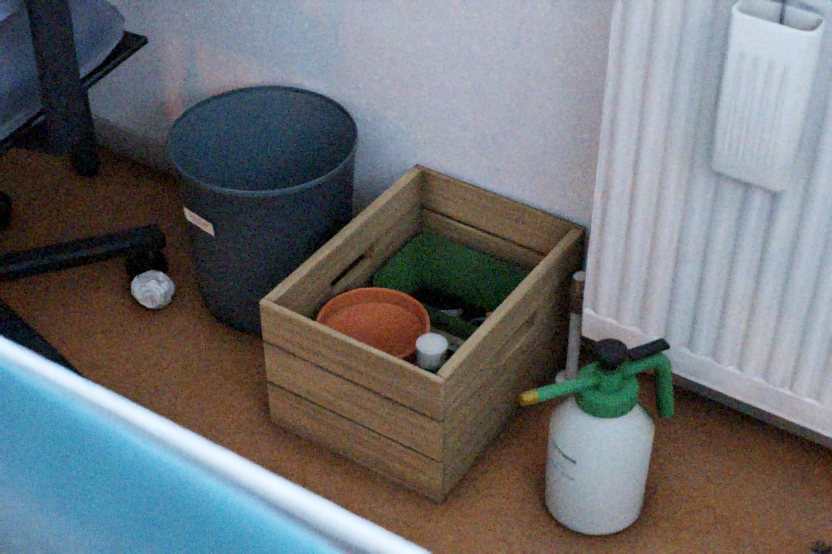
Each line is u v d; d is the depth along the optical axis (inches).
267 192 73.49
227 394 77.65
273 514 23.42
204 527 23.18
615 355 64.69
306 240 76.87
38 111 66.79
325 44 79.03
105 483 23.85
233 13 81.72
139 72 89.44
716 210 63.98
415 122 78.56
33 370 27.02
